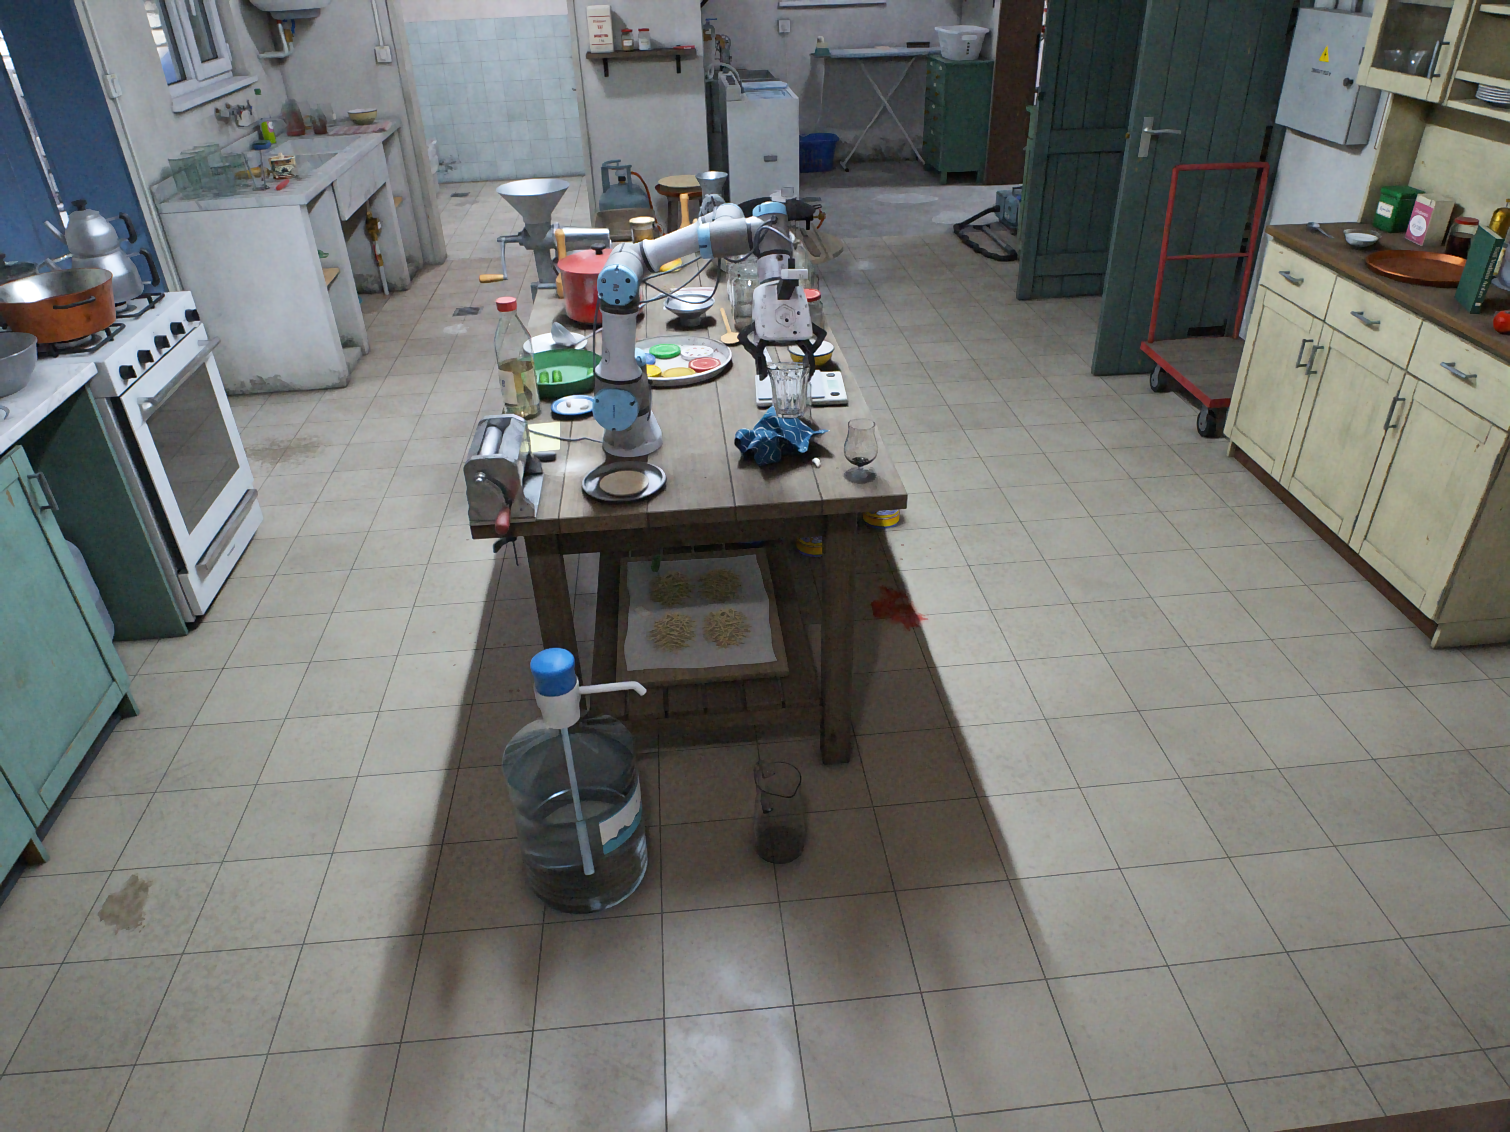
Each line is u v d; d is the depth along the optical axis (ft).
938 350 15.865
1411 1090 5.777
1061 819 7.638
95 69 12.222
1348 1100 5.746
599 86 19.257
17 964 6.758
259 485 12.639
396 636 9.850
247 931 6.962
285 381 15.123
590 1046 6.189
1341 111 11.438
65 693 7.871
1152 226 13.661
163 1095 5.964
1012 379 14.812
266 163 16.316
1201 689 8.854
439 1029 6.307
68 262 13.338
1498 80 8.525
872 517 11.270
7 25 11.781
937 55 25.349
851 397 7.825
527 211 9.864
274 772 8.291
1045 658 9.286
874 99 27.390
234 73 16.971
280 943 6.873
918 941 6.766
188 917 7.071
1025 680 9.029
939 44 26.779
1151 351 13.903
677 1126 5.757
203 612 9.960
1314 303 10.398
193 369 10.032
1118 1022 6.219
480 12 25.379
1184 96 12.769
